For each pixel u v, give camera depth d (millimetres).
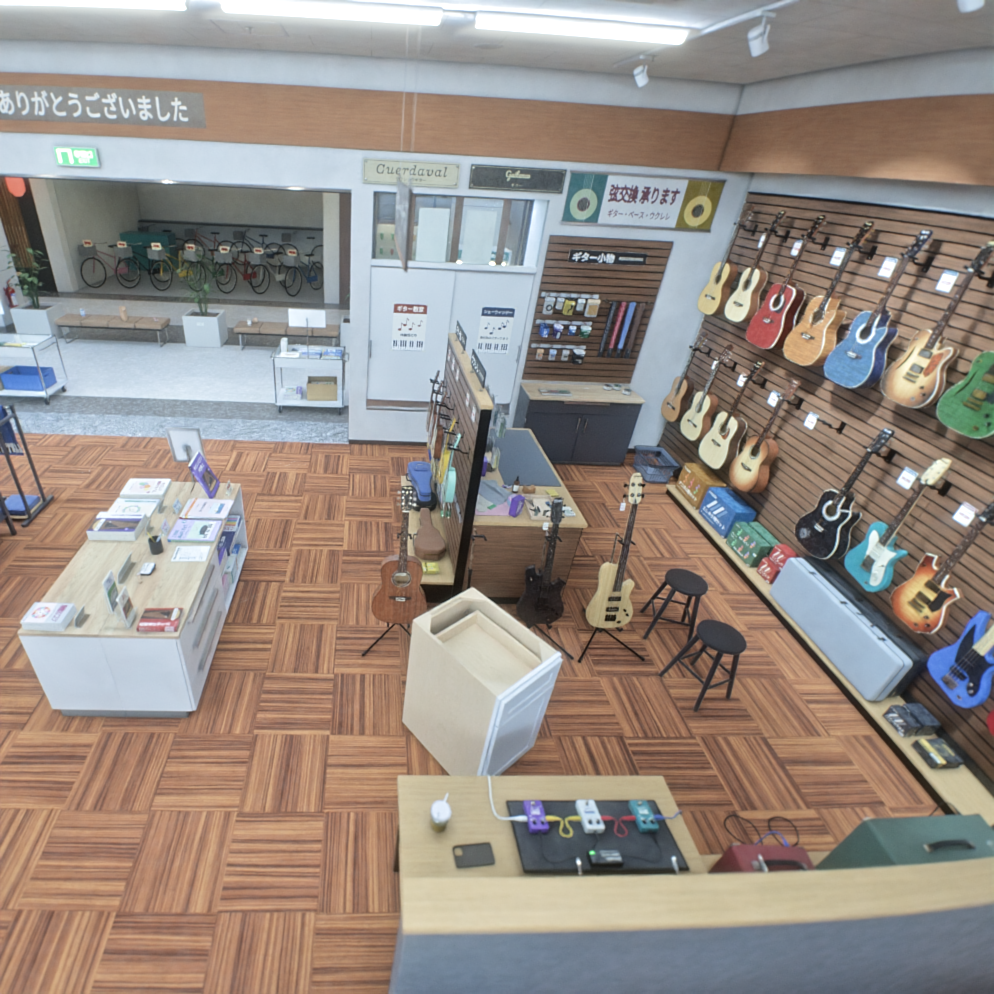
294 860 2584
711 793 2965
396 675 3559
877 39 2883
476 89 4634
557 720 3323
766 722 3377
